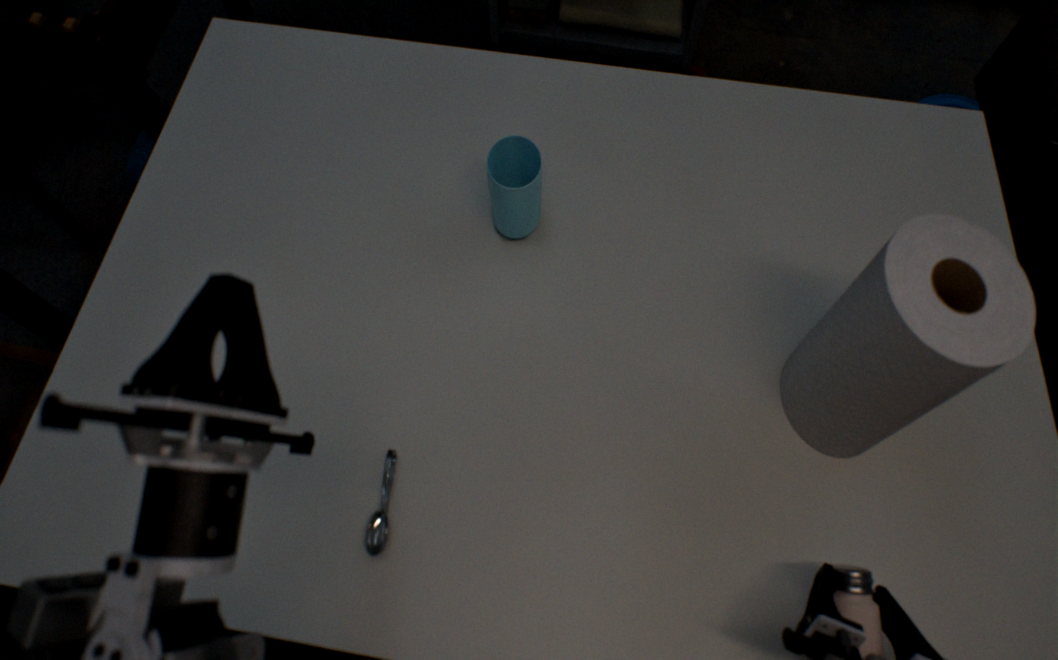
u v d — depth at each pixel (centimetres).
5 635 126.1
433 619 60.0
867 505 64.1
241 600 60.8
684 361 70.6
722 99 86.2
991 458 65.9
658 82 87.5
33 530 63.6
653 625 59.7
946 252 49.2
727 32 193.1
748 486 64.9
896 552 62.2
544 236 77.4
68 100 183.5
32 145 176.8
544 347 71.4
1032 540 62.6
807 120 84.6
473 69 88.7
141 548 31.7
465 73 88.4
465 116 85.3
